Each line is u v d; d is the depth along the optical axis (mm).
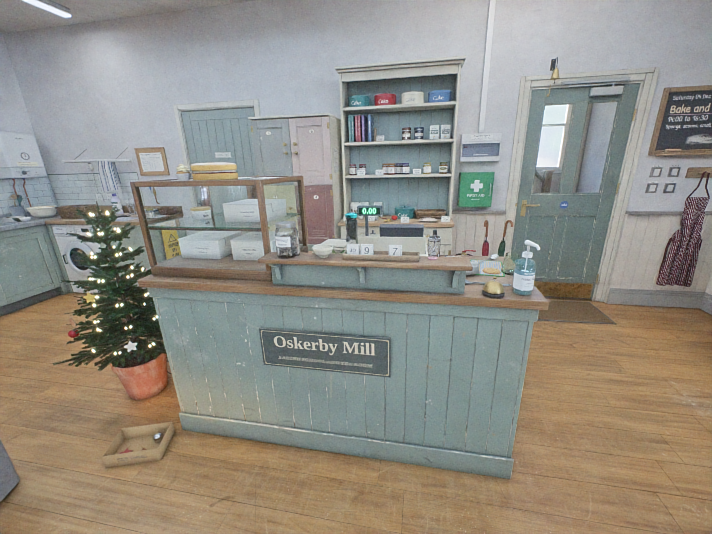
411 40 2888
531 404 1917
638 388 2029
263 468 1550
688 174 2794
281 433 1650
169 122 3562
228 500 1406
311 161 2870
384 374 1418
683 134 2720
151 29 3285
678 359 2311
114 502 1408
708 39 2513
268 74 3208
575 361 2316
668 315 2957
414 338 1347
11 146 3505
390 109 2891
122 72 3485
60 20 3331
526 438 1683
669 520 1287
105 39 3407
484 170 3111
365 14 2892
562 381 2110
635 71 2643
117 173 3682
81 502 1411
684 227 2870
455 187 3210
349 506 1369
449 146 3020
